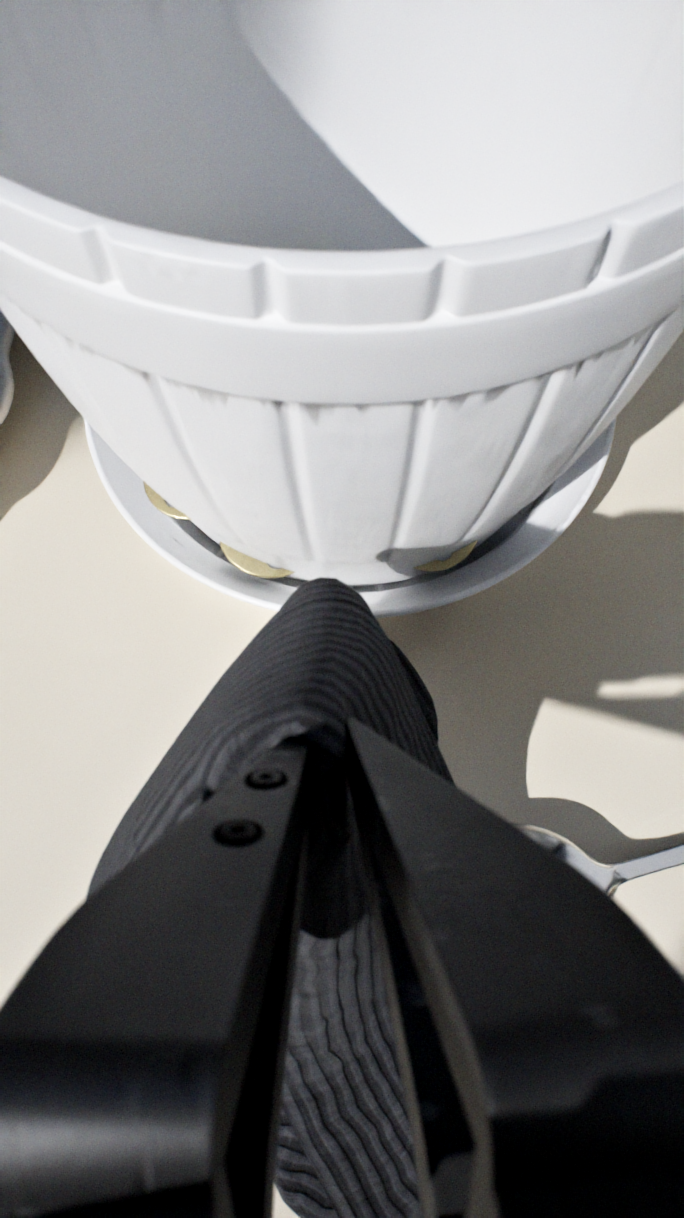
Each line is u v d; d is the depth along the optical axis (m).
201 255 0.111
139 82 0.245
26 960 0.230
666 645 0.267
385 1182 0.189
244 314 0.119
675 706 0.259
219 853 0.087
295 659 0.144
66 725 0.257
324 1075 0.188
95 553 0.281
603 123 0.240
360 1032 0.189
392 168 0.294
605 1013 0.061
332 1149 0.188
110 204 0.257
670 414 0.304
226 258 0.110
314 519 0.190
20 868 0.239
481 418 0.150
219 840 0.089
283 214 0.305
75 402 0.186
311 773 0.120
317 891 0.137
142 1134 0.056
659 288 0.131
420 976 0.079
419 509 0.186
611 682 0.262
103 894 0.079
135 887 0.080
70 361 0.161
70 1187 0.056
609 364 0.152
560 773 0.250
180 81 0.254
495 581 0.247
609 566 0.278
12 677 0.263
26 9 0.205
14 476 0.294
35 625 0.270
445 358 0.128
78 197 0.243
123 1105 0.056
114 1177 0.055
